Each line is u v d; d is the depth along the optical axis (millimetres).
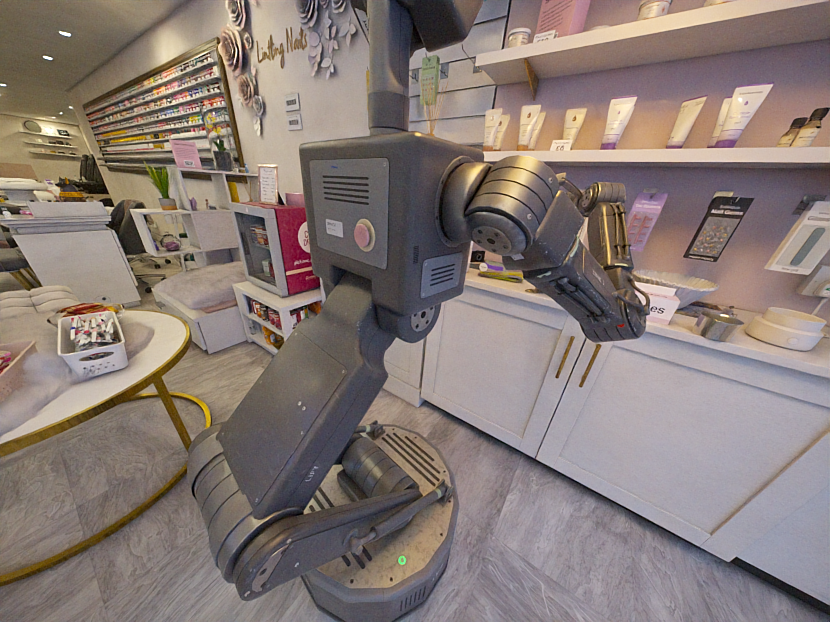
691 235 905
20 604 726
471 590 810
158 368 888
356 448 812
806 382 621
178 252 1952
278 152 2038
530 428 1099
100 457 1109
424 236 362
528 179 302
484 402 1201
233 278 1863
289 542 371
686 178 867
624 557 910
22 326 1008
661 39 703
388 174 332
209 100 2276
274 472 392
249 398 490
